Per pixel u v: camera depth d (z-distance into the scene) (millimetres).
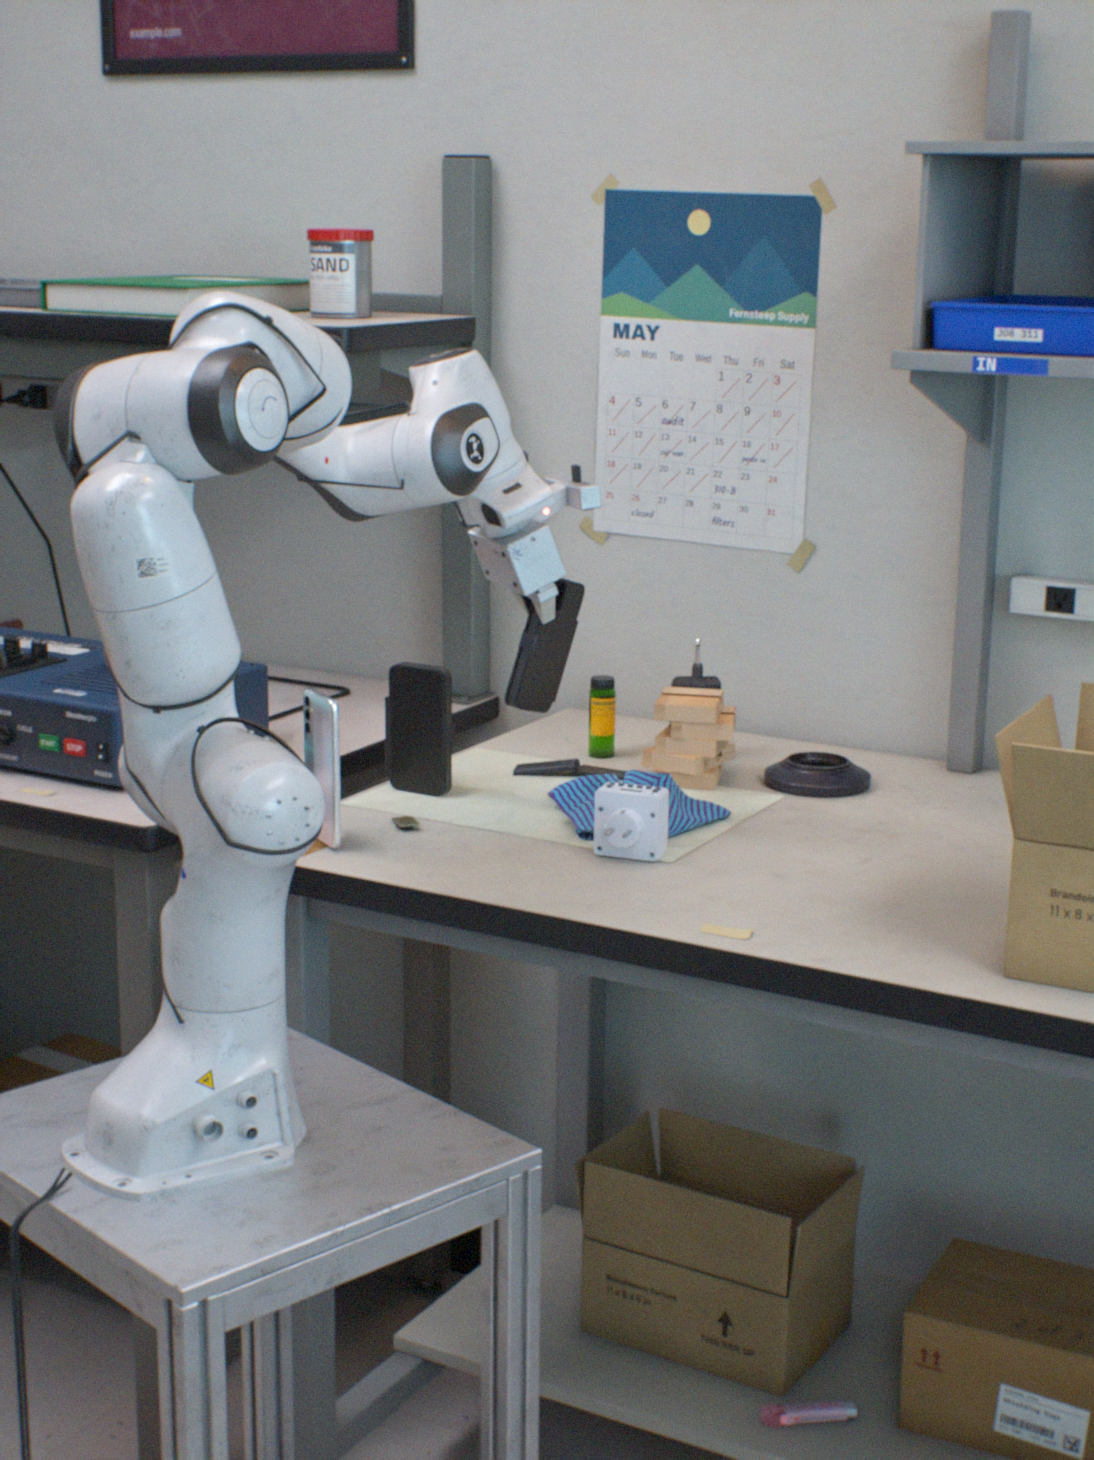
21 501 3098
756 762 2606
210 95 2974
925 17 2458
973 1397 2388
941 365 2207
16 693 2481
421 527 2953
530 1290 1960
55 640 2769
